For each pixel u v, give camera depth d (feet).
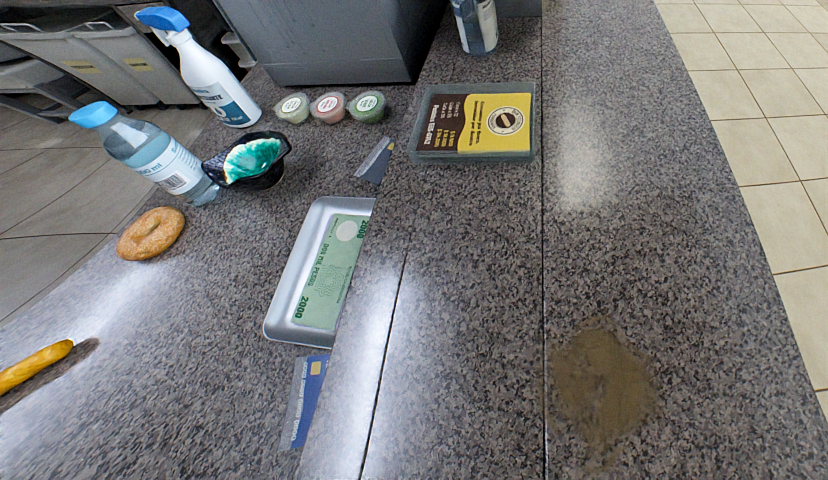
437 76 1.835
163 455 0.876
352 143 1.836
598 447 0.737
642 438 0.747
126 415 0.941
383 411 0.794
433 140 1.443
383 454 0.722
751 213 4.402
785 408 0.761
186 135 5.628
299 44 1.901
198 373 1.007
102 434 0.919
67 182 4.836
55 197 4.630
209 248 1.356
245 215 1.494
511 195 1.313
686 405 0.795
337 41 1.896
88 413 0.954
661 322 0.965
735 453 0.704
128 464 0.872
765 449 0.704
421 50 2.320
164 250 1.328
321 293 1.236
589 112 1.617
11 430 0.954
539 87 1.751
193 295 1.199
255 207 1.529
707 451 0.713
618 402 0.813
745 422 0.750
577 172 1.381
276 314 1.150
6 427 0.960
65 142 5.520
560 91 1.725
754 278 1.037
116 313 1.144
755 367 0.845
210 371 1.013
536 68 1.860
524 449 0.739
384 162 1.738
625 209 1.255
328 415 0.777
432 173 1.391
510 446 0.744
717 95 6.083
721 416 0.766
